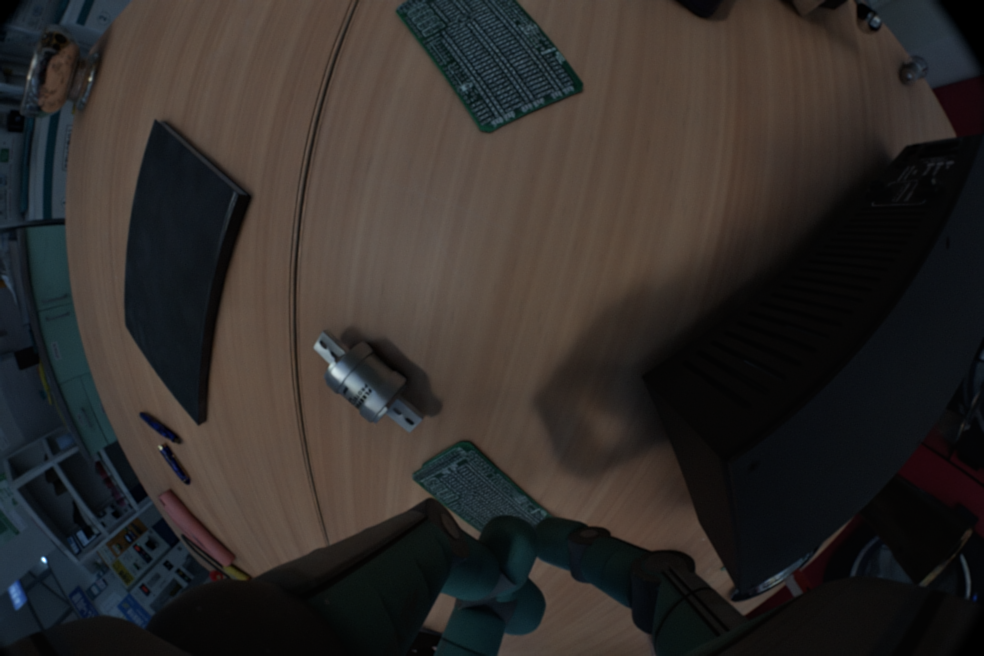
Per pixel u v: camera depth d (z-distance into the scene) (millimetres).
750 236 94
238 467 198
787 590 595
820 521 55
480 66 86
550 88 87
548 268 113
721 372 75
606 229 105
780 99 64
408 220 114
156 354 158
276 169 110
